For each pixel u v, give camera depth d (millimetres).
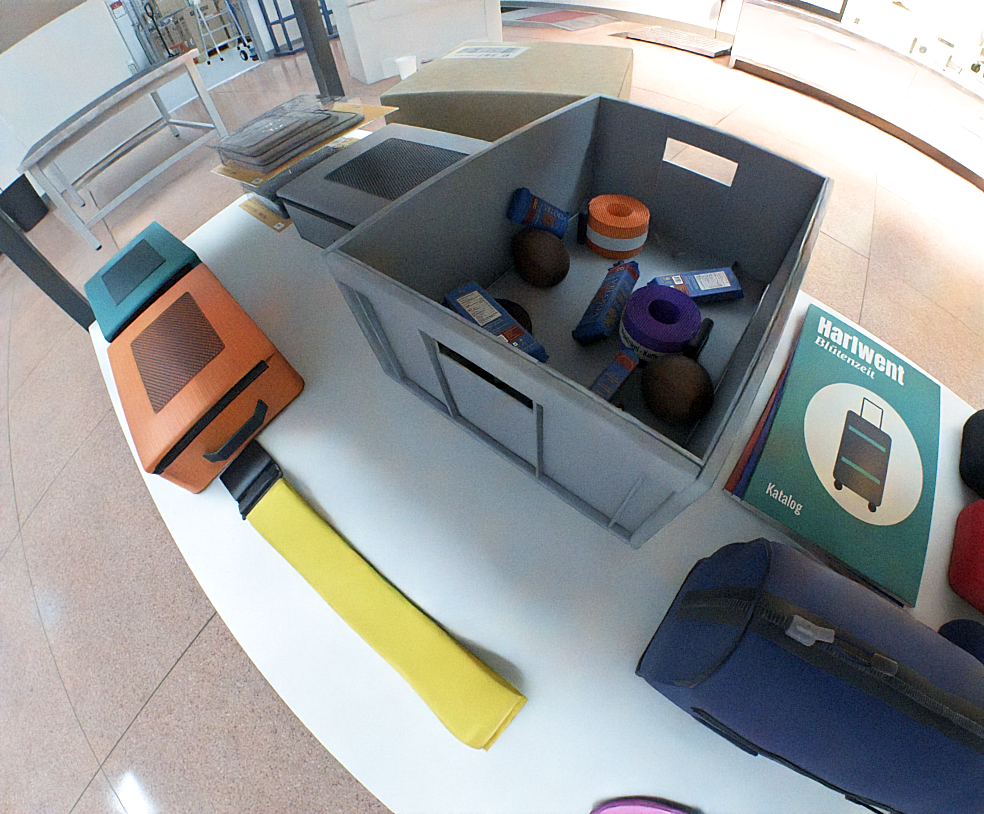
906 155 1172
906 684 125
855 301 700
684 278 417
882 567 276
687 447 318
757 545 201
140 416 308
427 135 517
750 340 291
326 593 302
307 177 482
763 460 332
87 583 458
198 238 595
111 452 583
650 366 343
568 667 280
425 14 1321
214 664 419
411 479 358
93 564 475
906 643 139
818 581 166
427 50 1470
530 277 421
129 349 356
